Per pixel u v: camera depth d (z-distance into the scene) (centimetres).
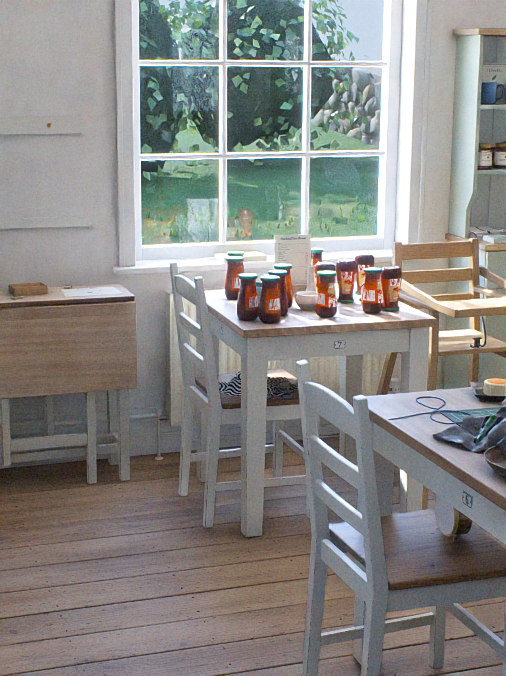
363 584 290.2
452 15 517.6
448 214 537.0
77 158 480.6
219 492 471.0
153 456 512.6
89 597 379.3
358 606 336.1
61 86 472.7
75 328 460.1
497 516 261.9
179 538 426.1
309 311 435.8
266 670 335.4
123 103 479.7
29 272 484.2
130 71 477.9
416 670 336.0
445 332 484.2
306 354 417.0
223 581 391.6
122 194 486.5
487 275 485.5
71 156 479.7
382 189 539.4
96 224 488.6
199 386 453.5
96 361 465.4
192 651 345.6
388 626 328.4
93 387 467.3
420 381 431.5
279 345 413.3
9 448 465.5
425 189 530.9
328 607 373.8
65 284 489.8
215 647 348.1
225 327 435.6
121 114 479.5
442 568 290.8
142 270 493.5
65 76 472.4
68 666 337.5
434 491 289.4
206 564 404.6
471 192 515.8
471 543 305.9
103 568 400.7
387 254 530.2
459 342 467.5
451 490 281.2
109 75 477.6
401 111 528.9
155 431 513.1
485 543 306.0
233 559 408.8
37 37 466.0
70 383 464.0
